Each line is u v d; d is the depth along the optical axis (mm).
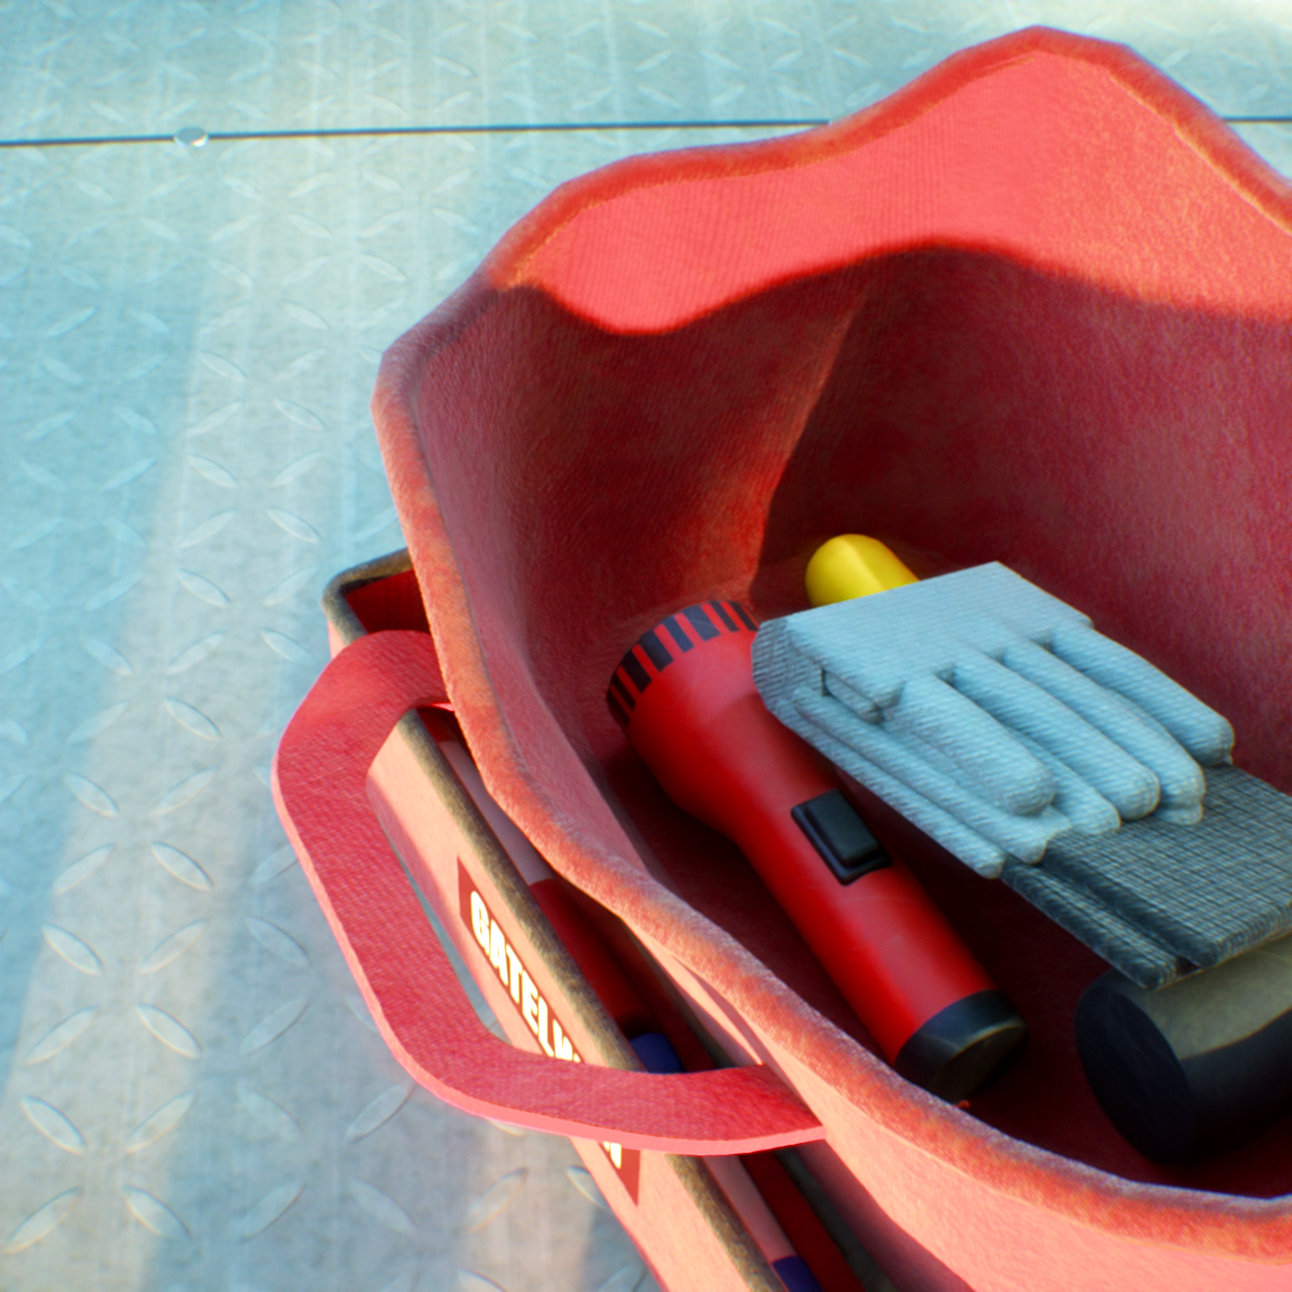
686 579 790
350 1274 617
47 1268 614
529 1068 523
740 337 755
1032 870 603
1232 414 695
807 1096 534
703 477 780
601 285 722
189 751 749
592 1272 620
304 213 966
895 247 753
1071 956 685
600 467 760
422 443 617
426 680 612
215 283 929
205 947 693
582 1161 644
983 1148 477
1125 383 733
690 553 789
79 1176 635
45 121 1012
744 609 714
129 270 934
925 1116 484
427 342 652
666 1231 578
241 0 1091
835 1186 579
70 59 1050
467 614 593
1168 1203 451
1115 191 704
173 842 722
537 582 758
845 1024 666
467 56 1058
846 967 647
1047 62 694
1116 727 629
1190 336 700
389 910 549
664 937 535
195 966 688
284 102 1027
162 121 1014
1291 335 660
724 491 787
